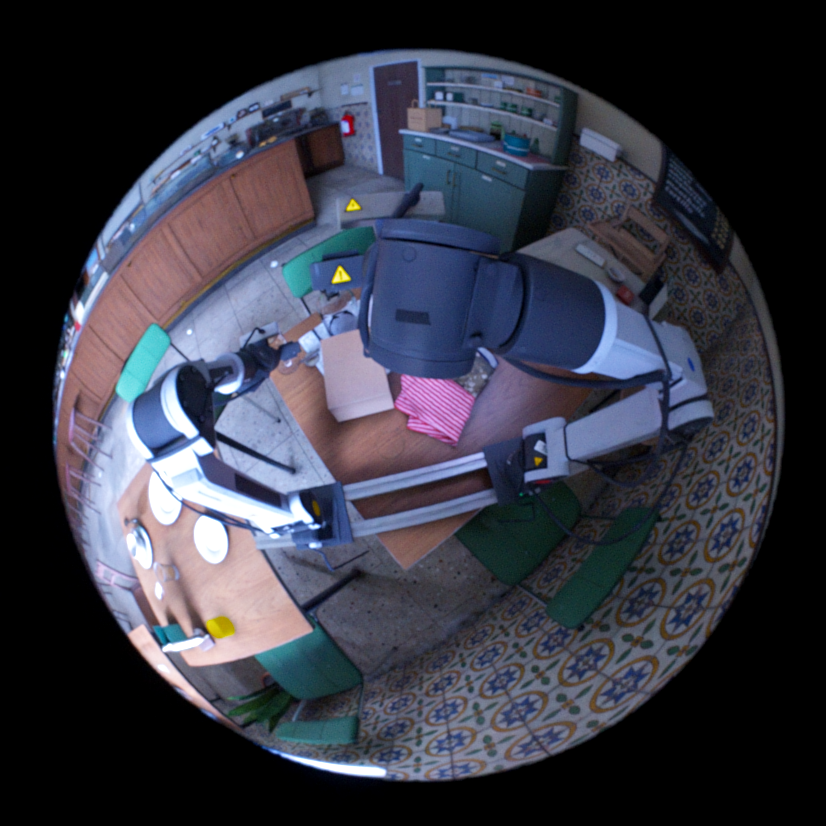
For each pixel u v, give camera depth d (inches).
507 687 18.13
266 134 66.62
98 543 37.88
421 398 25.11
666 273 41.53
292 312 67.93
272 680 28.96
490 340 4.88
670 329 5.80
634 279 33.60
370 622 42.44
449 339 4.70
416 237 3.80
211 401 8.74
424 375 5.05
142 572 18.11
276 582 20.08
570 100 16.12
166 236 42.77
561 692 12.20
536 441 17.02
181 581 18.91
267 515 12.79
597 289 4.55
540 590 36.10
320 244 31.44
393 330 4.74
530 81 16.44
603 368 5.75
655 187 25.00
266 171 51.65
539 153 44.61
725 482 14.92
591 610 16.14
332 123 79.11
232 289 74.16
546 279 4.32
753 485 8.35
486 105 35.27
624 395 38.39
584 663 14.31
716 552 10.07
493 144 44.64
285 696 24.95
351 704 28.00
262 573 20.31
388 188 94.17
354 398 22.48
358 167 108.69
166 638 12.75
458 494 22.94
